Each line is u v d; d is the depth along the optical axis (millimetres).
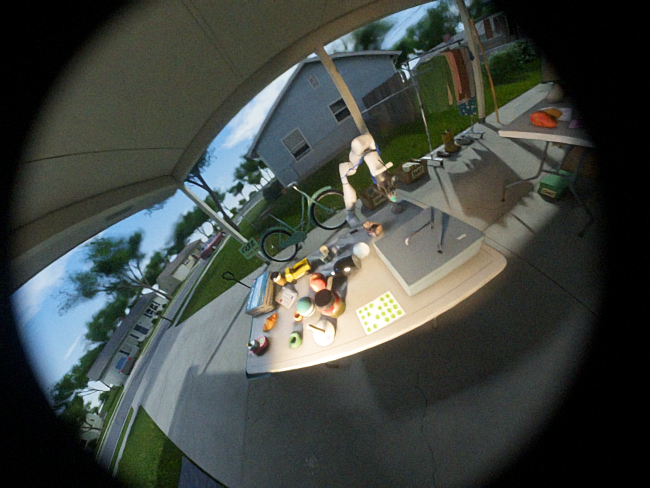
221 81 904
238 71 921
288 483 399
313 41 921
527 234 527
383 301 435
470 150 1336
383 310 415
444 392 447
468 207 994
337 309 464
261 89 1238
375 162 551
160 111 694
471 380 401
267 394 1008
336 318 502
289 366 463
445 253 320
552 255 356
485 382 350
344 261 549
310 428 658
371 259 585
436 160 1595
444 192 1289
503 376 308
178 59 452
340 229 2130
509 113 1077
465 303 655
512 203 691
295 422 729
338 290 587
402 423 455
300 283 769
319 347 458
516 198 676
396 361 716
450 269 332
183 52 433
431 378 534
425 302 347
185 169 1578
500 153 964
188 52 455
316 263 802
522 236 551
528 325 336
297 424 712
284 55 997
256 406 958
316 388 864
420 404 477
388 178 586
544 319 284
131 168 860
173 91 639
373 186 1996
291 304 689
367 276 543
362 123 1547
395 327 358
